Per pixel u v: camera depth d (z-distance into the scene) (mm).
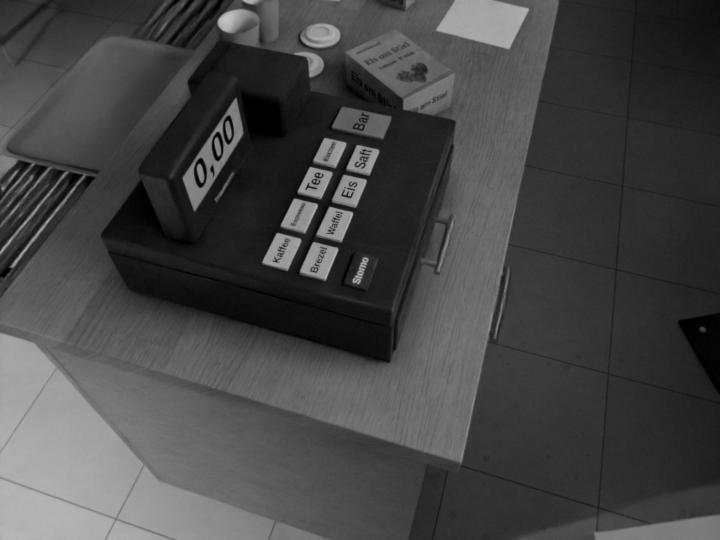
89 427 1714
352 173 847
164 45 1401
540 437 1694
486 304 878
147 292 870
